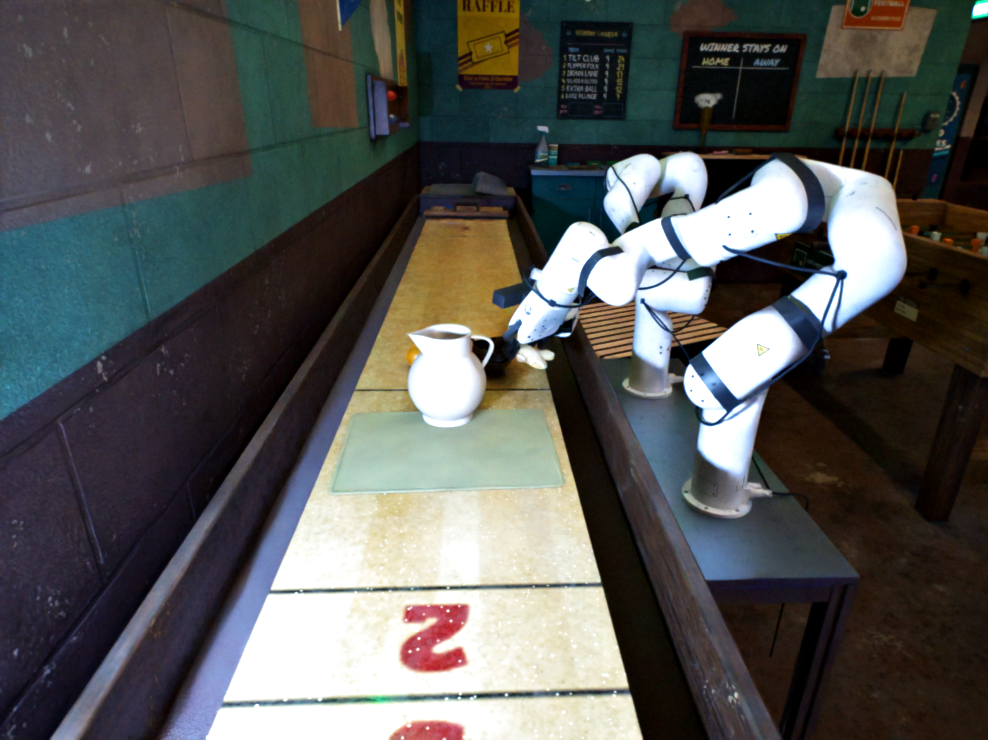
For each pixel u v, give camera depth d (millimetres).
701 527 1094
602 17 4312
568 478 983
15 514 556
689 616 703
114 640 707
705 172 1515
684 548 763
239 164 1080
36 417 582
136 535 751
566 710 607
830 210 889
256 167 1164
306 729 584
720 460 1093
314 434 1239
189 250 891
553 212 4424
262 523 971
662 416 1484
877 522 2174
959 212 2956
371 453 1037
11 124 553
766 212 849
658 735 661
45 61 597
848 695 1530
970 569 1962
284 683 629
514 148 4618
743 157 4498
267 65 1230
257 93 1172
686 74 4471
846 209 837
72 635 634
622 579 876
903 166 4820
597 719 599
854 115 4653
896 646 1674
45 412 594
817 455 2587
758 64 4470
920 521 2185
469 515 889
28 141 573
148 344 779
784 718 1154
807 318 924
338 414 1320
